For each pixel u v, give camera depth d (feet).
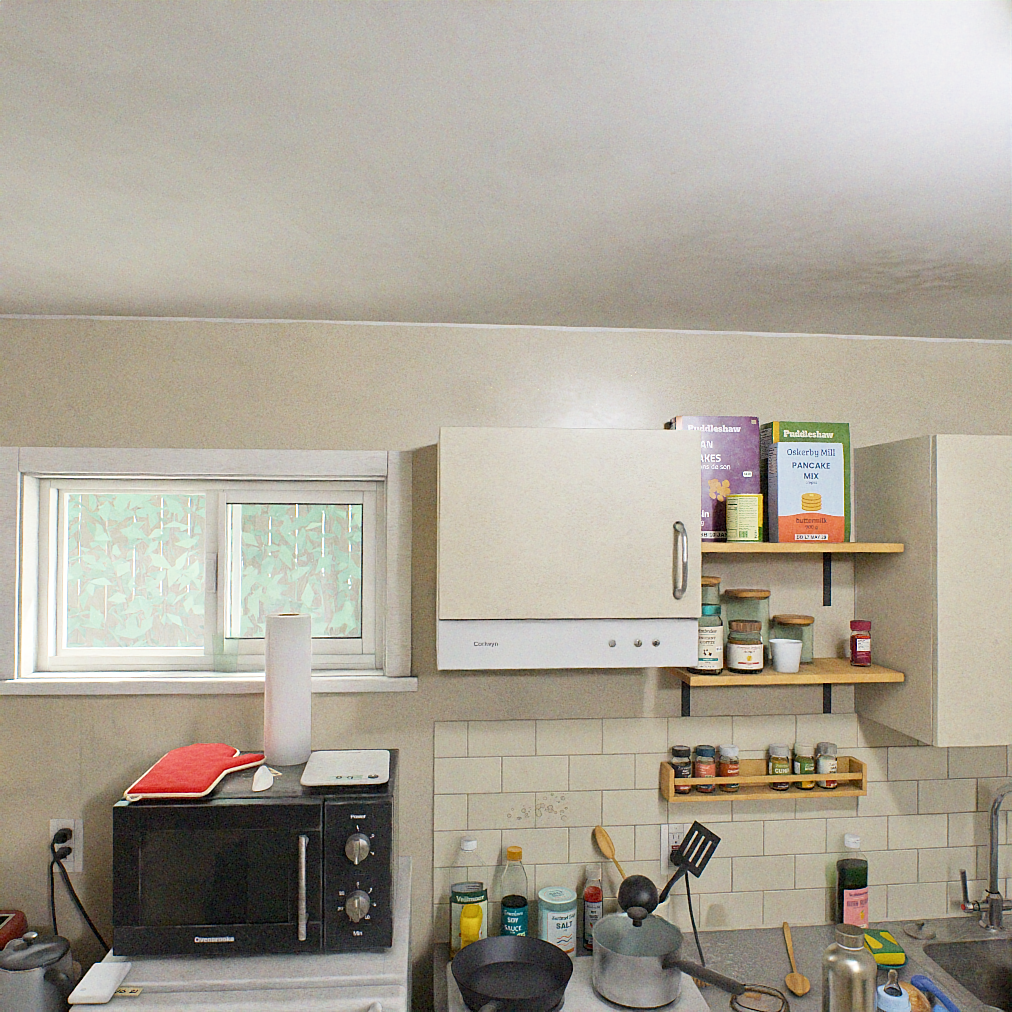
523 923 5.736
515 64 2.668
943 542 5.291
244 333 5.959
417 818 5.991
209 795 4.486
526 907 5.765
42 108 2.935
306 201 3.808
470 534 5.017
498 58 2.633
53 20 2.415
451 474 5.015
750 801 6.194
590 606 5.073
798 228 4.118
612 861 6.094
